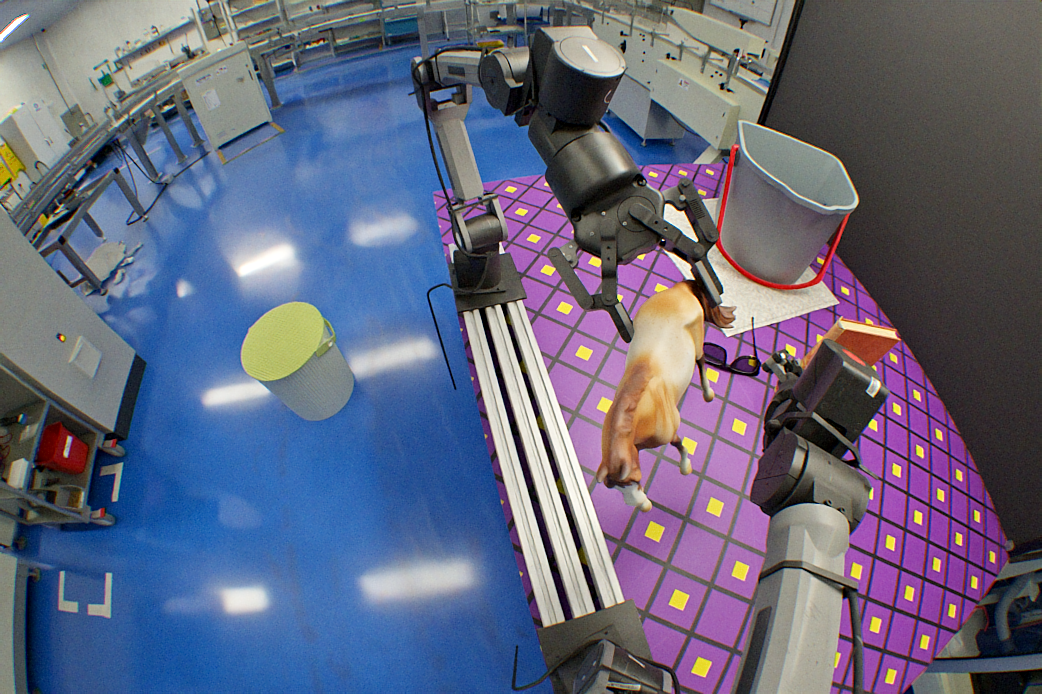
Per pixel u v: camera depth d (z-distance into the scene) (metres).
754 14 2.677
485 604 1.079
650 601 0.478
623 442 0.188
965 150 0.423
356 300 1.785
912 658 0.344
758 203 0.691
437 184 2.332
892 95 0.547
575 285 0.306
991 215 0.411
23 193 2.691
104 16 2.673
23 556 0.885
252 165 2.761
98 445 1.137
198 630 0.933
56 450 0.902
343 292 1.818
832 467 0.197
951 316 0.571
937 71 0.405
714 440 0.614
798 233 0.669
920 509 0.497
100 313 1.845
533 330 0.747
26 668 0.558
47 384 0.896
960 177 0.459
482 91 3.346
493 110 3.032
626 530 0.540
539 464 0.577
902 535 0.477
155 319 1.776
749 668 0.131
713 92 1.644
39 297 0.878
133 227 2.443
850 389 0.214
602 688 0.260
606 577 0.481
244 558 1.113
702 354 0.312
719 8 2.997
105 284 2.022
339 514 1.232
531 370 0.663
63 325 1.019
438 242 2.002
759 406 0.647
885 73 0.536
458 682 0.935
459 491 1.290
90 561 0.983
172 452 1.325
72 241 2.537
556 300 0.789
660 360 0.246
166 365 1.588
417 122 2.942
